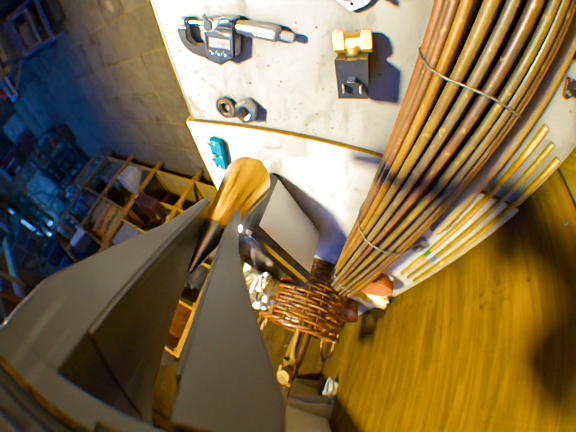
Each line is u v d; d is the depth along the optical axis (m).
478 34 0.064
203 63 0.230
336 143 0.271
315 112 0.246
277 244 0.337
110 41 1.099
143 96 1.579
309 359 1.751
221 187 0.117
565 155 0.117
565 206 0.120
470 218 0.264
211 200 2.418
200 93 0.274
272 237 0.329
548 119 0.110
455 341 0.280
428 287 0.452
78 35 1.035
